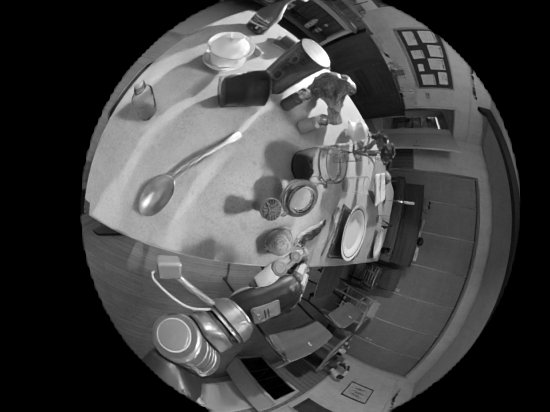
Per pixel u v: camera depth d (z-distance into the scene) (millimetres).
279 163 323
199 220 217
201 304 789
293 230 383
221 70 153
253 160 277
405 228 1952
